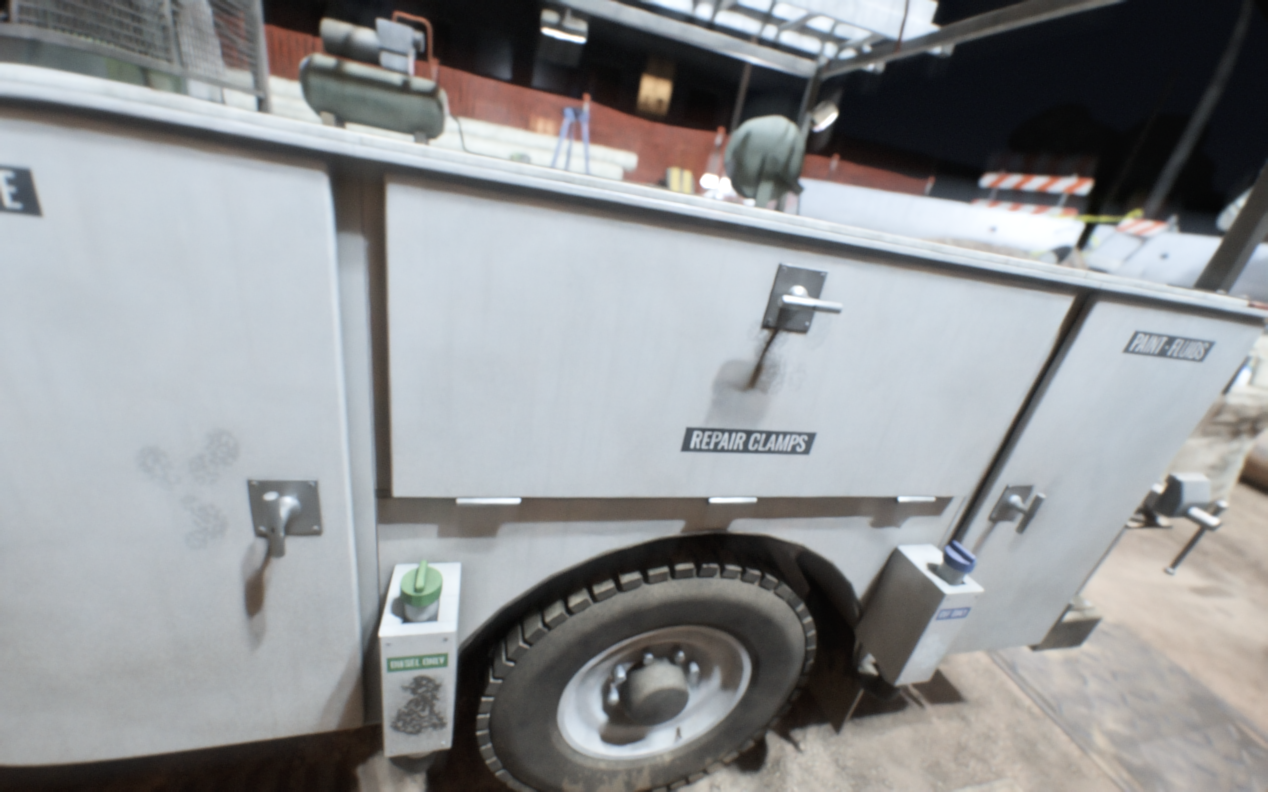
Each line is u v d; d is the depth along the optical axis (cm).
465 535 78.6
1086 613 143.8
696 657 119.4
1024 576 120.3
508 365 65.9
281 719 82.9
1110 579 264.7
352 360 62.9
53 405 55.3
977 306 80.8
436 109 193.2
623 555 101.5
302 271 55.4
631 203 60.1
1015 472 102.0
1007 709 177.0
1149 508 128.3
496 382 66.6
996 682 187.3
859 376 81.1
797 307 67.2
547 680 100.0
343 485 67.6
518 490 74.7
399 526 75.0
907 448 91.2
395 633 66.7
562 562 85.8
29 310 51.1
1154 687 198.7
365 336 62.1
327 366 60.4
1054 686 189.7
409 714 73.7
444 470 70.3
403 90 188.1
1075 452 103.9
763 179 237.5
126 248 50.8
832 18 182.8
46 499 59.3
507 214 58.0
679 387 73.8
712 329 70.9
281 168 51.0
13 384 53.5
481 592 84.4
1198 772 166.4
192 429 59.8
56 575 63.5
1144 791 157.2
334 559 72.2
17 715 70.7
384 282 59.9
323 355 59.8
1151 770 164.5
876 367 81.2
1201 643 229.4
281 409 61.3
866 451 88.9
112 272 51.4
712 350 72.4
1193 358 99.6
